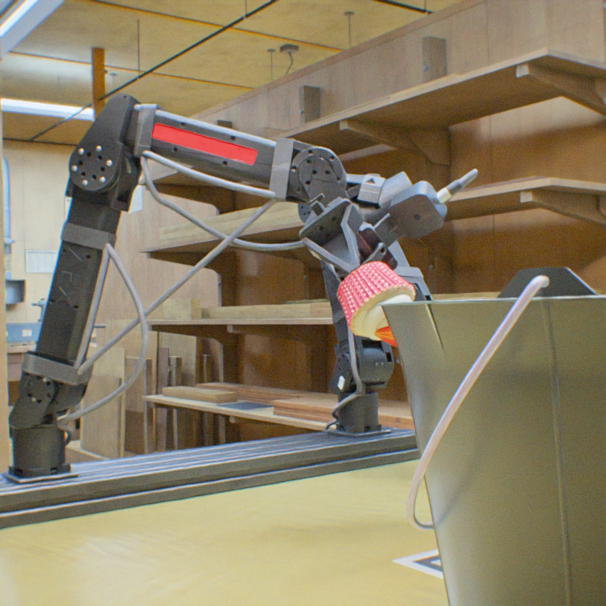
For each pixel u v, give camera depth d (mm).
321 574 728
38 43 5758
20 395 953
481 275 2982
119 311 5570
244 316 3622
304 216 1320
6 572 751
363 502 997
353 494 1042
